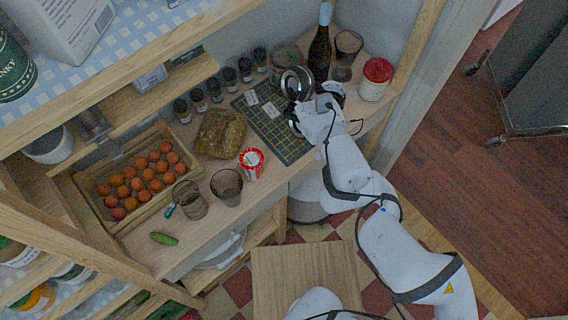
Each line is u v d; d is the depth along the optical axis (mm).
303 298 873
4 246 684
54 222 641
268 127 1301
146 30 571
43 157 762
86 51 539
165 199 1159
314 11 1405
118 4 590
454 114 2327
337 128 851
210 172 1239
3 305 769
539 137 2271
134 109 854
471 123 2304
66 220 836
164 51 560
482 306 1899
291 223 2054
